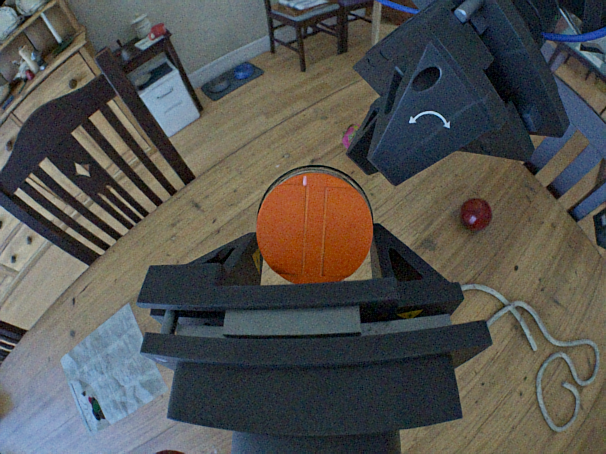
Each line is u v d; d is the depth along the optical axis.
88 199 1.503
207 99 1.864
